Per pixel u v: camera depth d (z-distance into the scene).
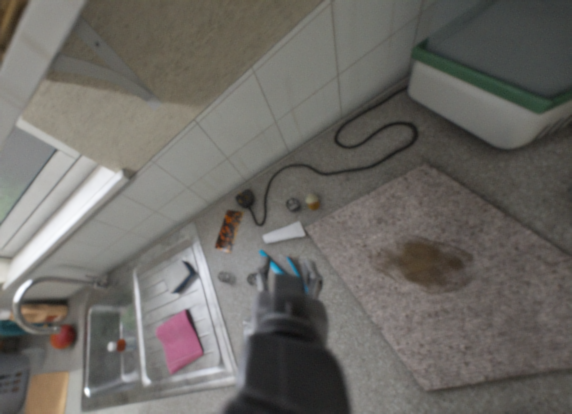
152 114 0.450
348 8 0.367
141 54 0.361
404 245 0.401
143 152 0.523
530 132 0.318
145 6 0.314
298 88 0.467
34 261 0.758
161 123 0.471
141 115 0.446
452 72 0.354
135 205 0.669
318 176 0.553
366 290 0.414
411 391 0.347
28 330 0.667
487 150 0.381
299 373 0.103
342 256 0.457
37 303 1.161
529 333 0.294
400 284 0.388
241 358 0.117
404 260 0.395
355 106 0.542
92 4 0.301
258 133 0.544
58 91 0.378
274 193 0.616
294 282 0.154
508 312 0.309
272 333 0.141
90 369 0.898
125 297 1.021
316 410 0.092
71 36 0.323
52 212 0.779
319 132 0.588
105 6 0.305
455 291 0.346
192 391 0.573
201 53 0.379
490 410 0.299
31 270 0.857
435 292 0.359
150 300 0.795
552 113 0.289
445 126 0.428
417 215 0.404
